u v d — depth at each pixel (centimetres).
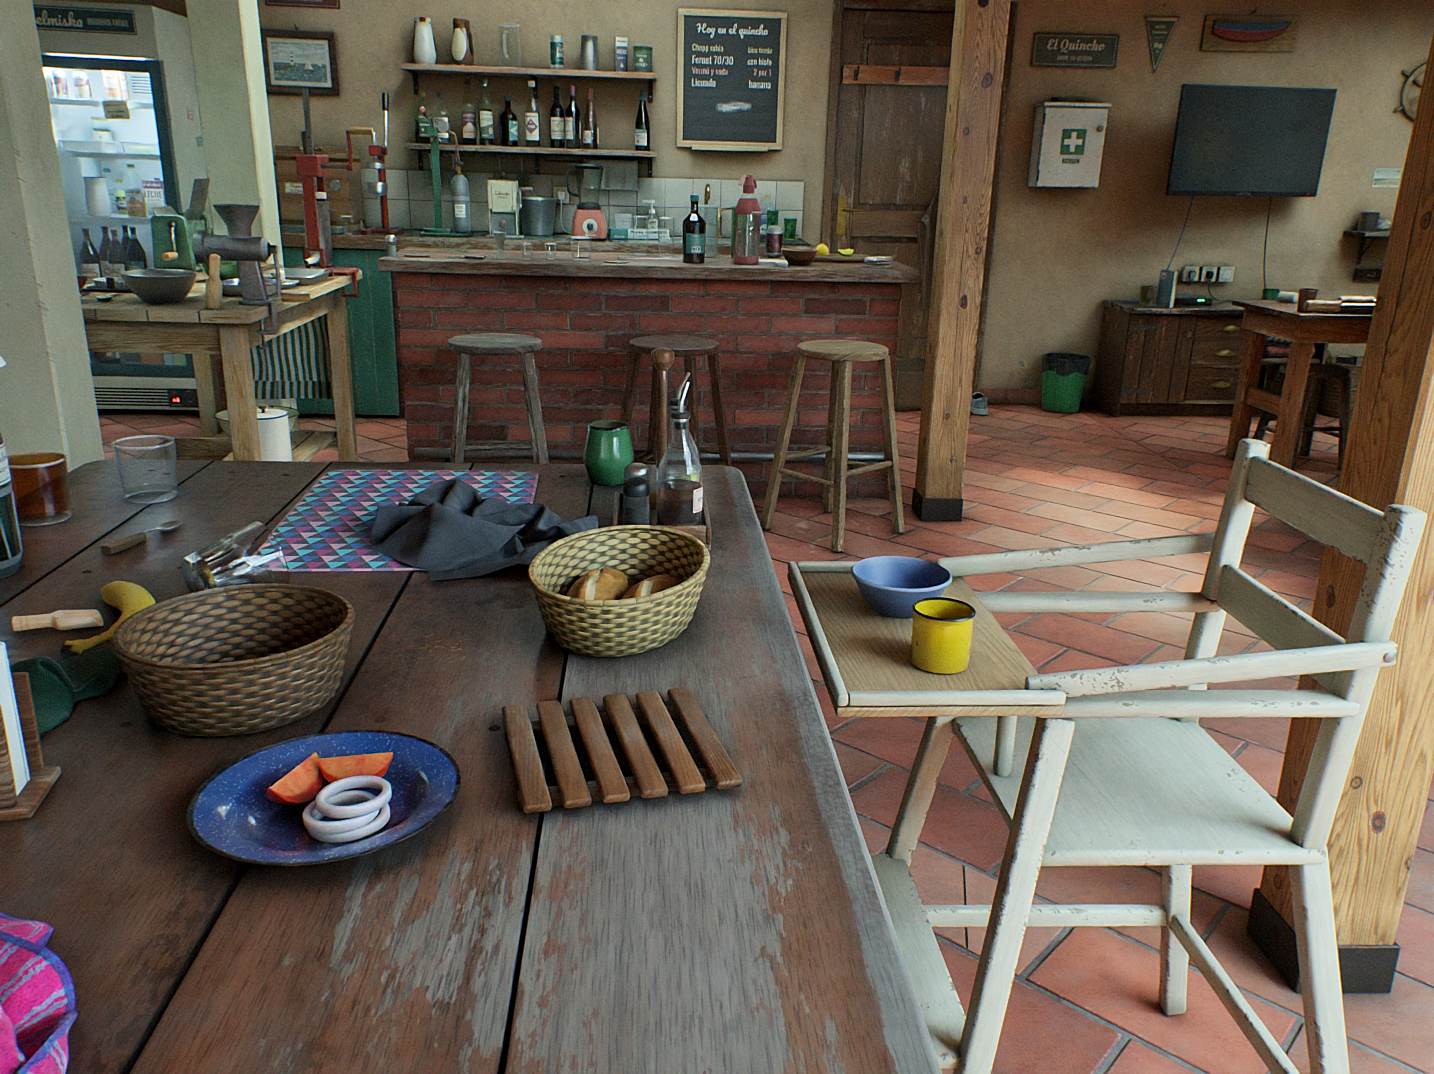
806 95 606.5
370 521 161.6
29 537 152.2
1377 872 183.5
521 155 606.2
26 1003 66.2
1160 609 151.3
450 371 438.9
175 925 77.0
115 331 315.5
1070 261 642.4
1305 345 490.3
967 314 413.6
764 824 90.2
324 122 595.3
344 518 162.6
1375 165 637.8
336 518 162.5
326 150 568.8
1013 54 607.3
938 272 413.9
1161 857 127.1
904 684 120.6
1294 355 493.2
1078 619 344.9
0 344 277.9
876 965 74.7
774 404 451.3
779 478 415.6
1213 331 622.7
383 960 74.1
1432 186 158.4
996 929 126.1
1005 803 135.7
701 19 590.5
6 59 261.4
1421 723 175.7
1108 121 620.9
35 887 80.8
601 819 90.3
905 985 73.1
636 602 115.6
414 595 135.7
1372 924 186.5
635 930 77.4
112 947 74.9
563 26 588.8
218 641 114.4
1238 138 603.2
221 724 100.2
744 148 605.5
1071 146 609.2
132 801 91.4
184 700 98.7
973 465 522.2
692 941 76.5
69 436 287.6
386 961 74.0
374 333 569.4
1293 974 189.8
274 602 115.9
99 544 150.3
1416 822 181.1
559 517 157.7
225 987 71.6
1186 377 629.6
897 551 400.9
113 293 328.2
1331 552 179.7
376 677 114.0
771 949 75.9
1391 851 182.5
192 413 583.2
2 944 69.3
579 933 77.0
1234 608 147.2
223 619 114.6
